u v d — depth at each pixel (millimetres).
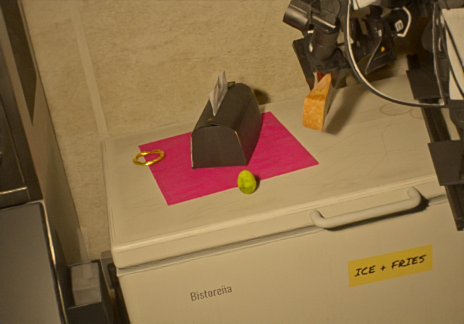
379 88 2400
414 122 2176
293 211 1897
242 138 2095
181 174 2115
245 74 2484
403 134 2126
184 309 1956
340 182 1961
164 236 1873
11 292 1824
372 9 2068
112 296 2709
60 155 2487
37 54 2355
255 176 2047
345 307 2031
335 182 1964
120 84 2431
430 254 2011
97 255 2640
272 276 1960
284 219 1900
